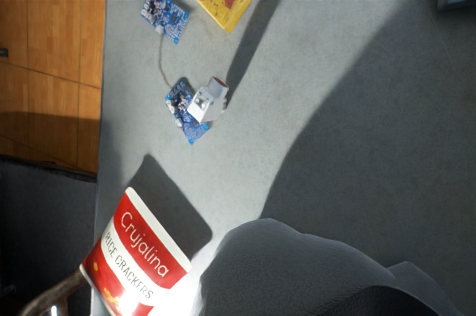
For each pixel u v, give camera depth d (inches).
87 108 53.06
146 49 11.14
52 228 44.61
